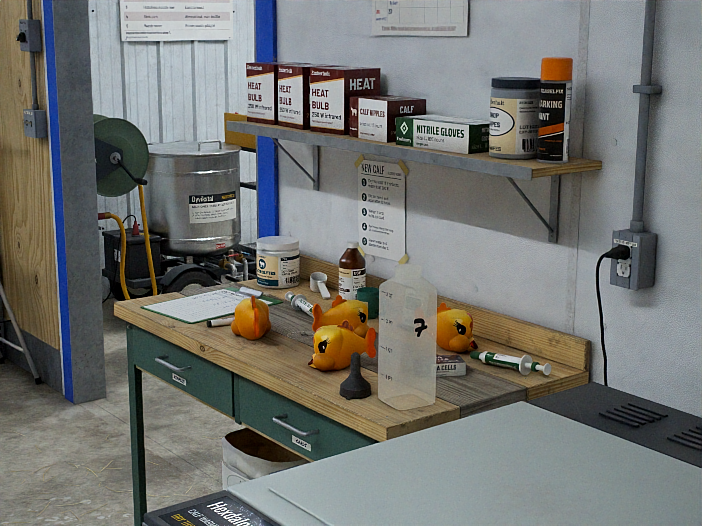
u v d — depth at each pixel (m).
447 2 2.735
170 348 2.902
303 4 3.213
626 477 1.887
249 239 7.207
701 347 2.290
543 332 2.599
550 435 2.070
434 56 2.807
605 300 2.473
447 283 2.882
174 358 2.891
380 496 1.809
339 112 2.876
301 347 2.684
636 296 2.404
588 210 2.478
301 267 3.351
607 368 2.495
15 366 5.415
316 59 3.199
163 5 6.522
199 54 6.750
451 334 2.625
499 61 2.632
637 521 1.726
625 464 1.941
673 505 1.782
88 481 4.113
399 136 2.678
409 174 2.943
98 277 4.863
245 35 6.920
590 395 2.309
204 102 6.829
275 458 3.274
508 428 2.104
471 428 2.103
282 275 3.226
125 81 6.468
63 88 4.614
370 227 3.098
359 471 1.906
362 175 3.095
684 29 2.222
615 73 2.370
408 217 2.970
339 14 3.087
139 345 3.043
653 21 2.245
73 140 4.681
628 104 2.354
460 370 2.481
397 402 2.315
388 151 2.648
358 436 2.294
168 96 6.674
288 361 2.578
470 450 1.999
